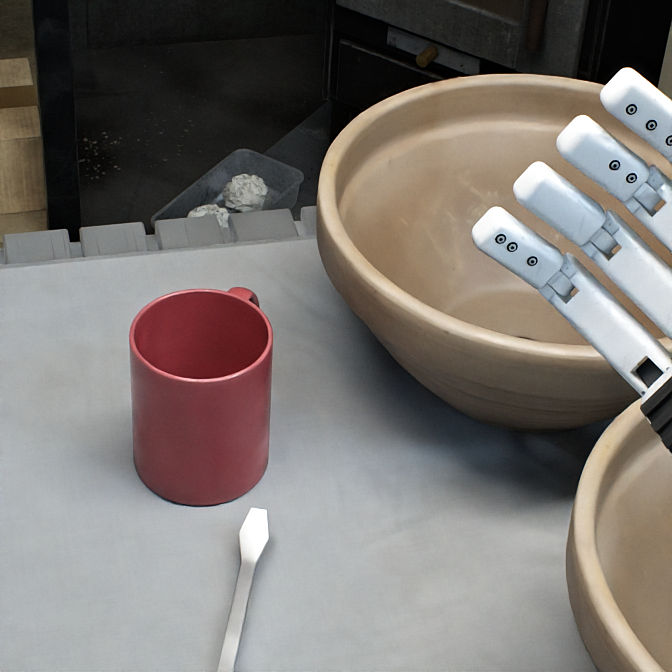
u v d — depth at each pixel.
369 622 0.913
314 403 1.043
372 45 2.323
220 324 0.980
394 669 0.890
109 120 2.523
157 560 0.937
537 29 2.020
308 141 2.509
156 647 0.891
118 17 2.646
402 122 1.084
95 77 2.612
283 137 2.513
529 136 1.119
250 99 2.592
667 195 0.527
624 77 0.509
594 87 1.102
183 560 0.938
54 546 0.940
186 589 0.922
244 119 2.548
